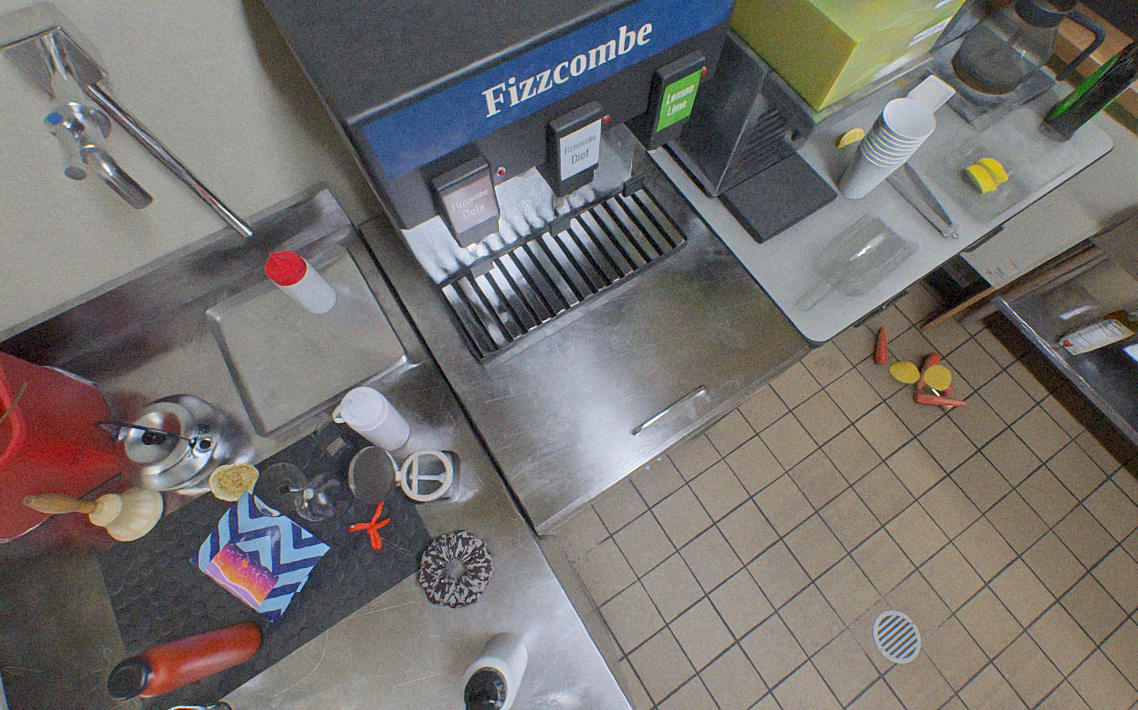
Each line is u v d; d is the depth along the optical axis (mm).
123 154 648
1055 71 1180
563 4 473
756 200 976
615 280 904
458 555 720
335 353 846
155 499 754
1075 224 1303
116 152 641
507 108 507
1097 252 1407
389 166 484
